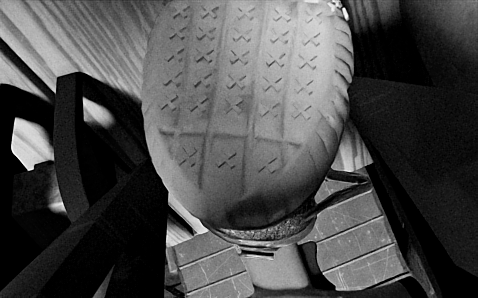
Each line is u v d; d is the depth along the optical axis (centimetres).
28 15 15.0
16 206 15.7
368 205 101.2
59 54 17.0
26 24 15.3
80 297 7.4
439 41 15.9
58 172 14.9
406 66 24.0
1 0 14.1
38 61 16.9
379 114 6.3
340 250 98.7
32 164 22.0
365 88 7.5
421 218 6.9
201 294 104.1
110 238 8.6
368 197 102.1
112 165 22.7
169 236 33.0
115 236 8.8
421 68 24.5
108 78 19.0
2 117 16.4
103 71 18.6
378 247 96.3
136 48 18.1
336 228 101.2
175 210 30.1
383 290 20.1
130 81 19.5
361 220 100.2
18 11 14.7
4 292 7.3
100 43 17.3
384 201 140.9
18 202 15.8
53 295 6.8
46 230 16.9
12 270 14.3
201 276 106.1
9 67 16.7
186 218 31.4
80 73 18.2
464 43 14.2
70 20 15.9
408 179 5.2
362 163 32.0
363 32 20.9
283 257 21.9
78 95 17.3
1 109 16.4
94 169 17.6
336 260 98.0
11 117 17.5
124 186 9.5
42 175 16.5
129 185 9.7
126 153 23.7
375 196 101.6
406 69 24.2
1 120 16.2
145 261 9.5
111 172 22.0
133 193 9.8
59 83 17.4
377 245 96.6
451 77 15.5
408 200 7.1
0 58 16.1
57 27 15.9
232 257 105.9
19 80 17.4
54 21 15.7
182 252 110.4
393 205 126.5
